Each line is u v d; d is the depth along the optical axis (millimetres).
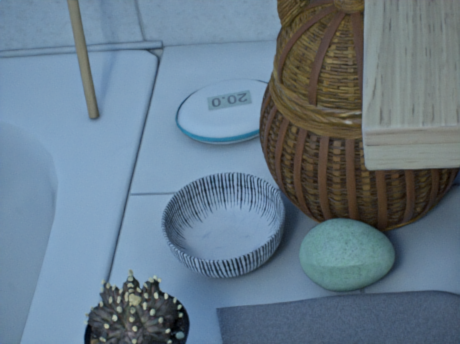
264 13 1193
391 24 464
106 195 1070
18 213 1261
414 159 427
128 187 1078
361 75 875
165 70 1198
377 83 437
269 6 1187
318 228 925
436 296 915
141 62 1215
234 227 1009
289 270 969
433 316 899
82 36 1125
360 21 884
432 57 444
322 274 913
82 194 1076
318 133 908
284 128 932
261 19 1199
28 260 1304
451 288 929
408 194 925
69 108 1175
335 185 921
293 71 906
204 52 1212
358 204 1003
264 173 1062
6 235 1301
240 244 993
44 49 1249
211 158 1087
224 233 1005
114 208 1056
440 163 427
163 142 1114
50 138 1145
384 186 914
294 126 924
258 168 1068
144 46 1230
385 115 423
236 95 1112
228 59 1197
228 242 996
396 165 430
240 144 1096
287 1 914
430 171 925
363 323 910
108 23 1222
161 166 1089
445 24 459
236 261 931
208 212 1015
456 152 423
